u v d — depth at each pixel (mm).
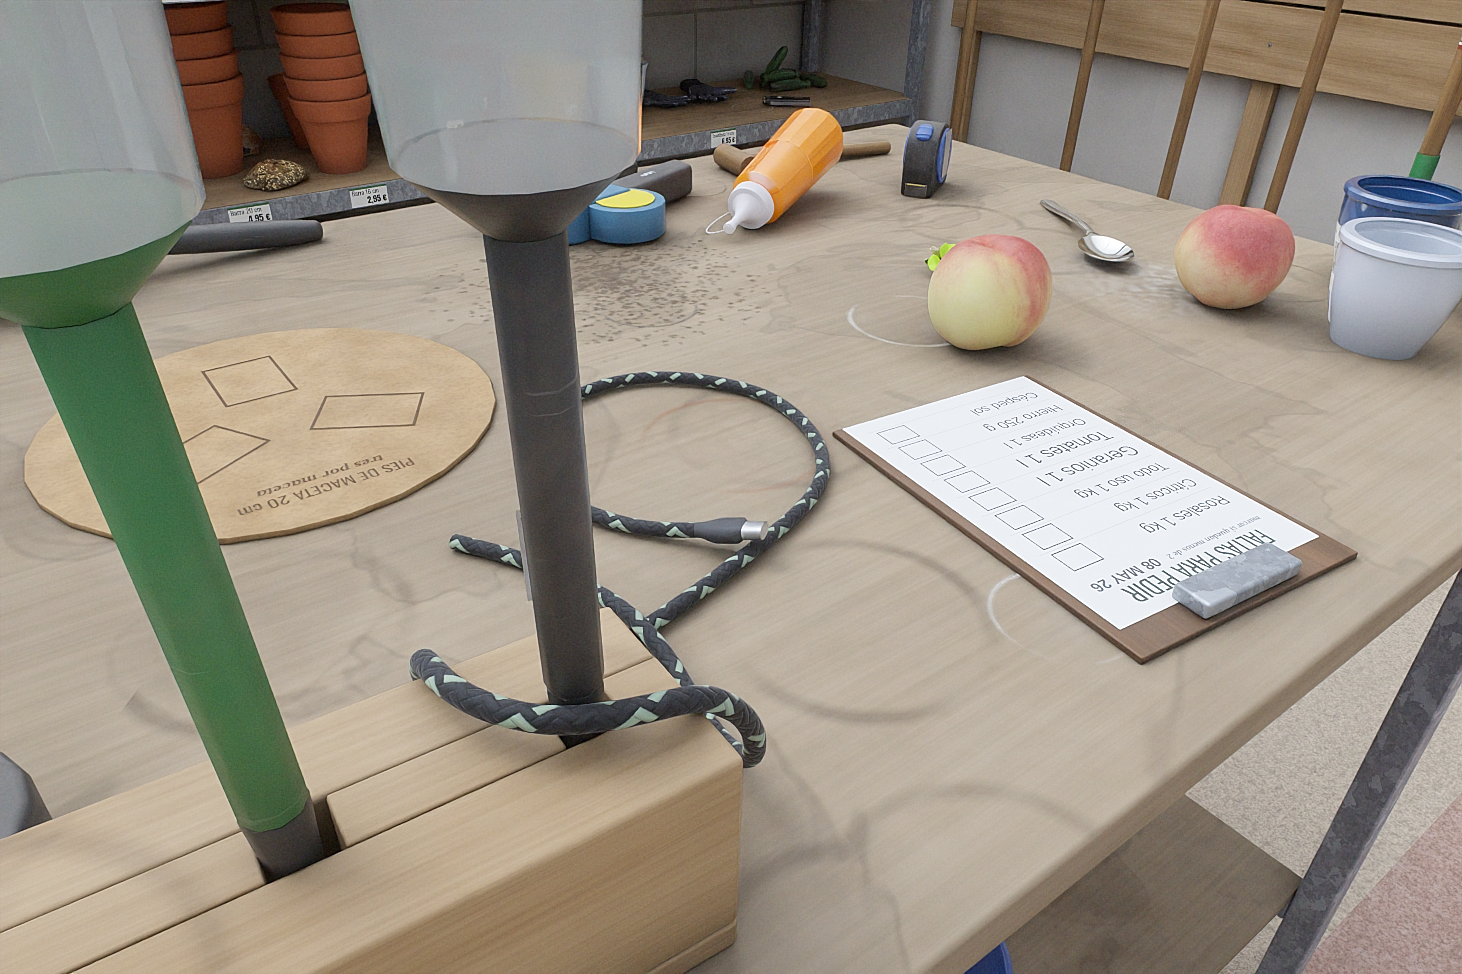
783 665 435
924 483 553
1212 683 431
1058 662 440
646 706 276
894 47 2938
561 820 260
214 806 262
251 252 853
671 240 899
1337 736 1565
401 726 287
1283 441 610
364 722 288
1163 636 450
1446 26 1834
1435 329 696
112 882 243
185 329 719
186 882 243
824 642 448
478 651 439
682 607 457
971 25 2527
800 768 387
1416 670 914
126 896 239
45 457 561
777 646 445
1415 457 597
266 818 233
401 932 234
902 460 574
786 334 730
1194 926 1059
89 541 502
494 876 246
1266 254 738
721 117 2581
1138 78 2376
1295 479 573
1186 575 487
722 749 282
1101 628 454
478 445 588
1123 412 638
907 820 367
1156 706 418
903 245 899
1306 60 2036
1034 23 2500
